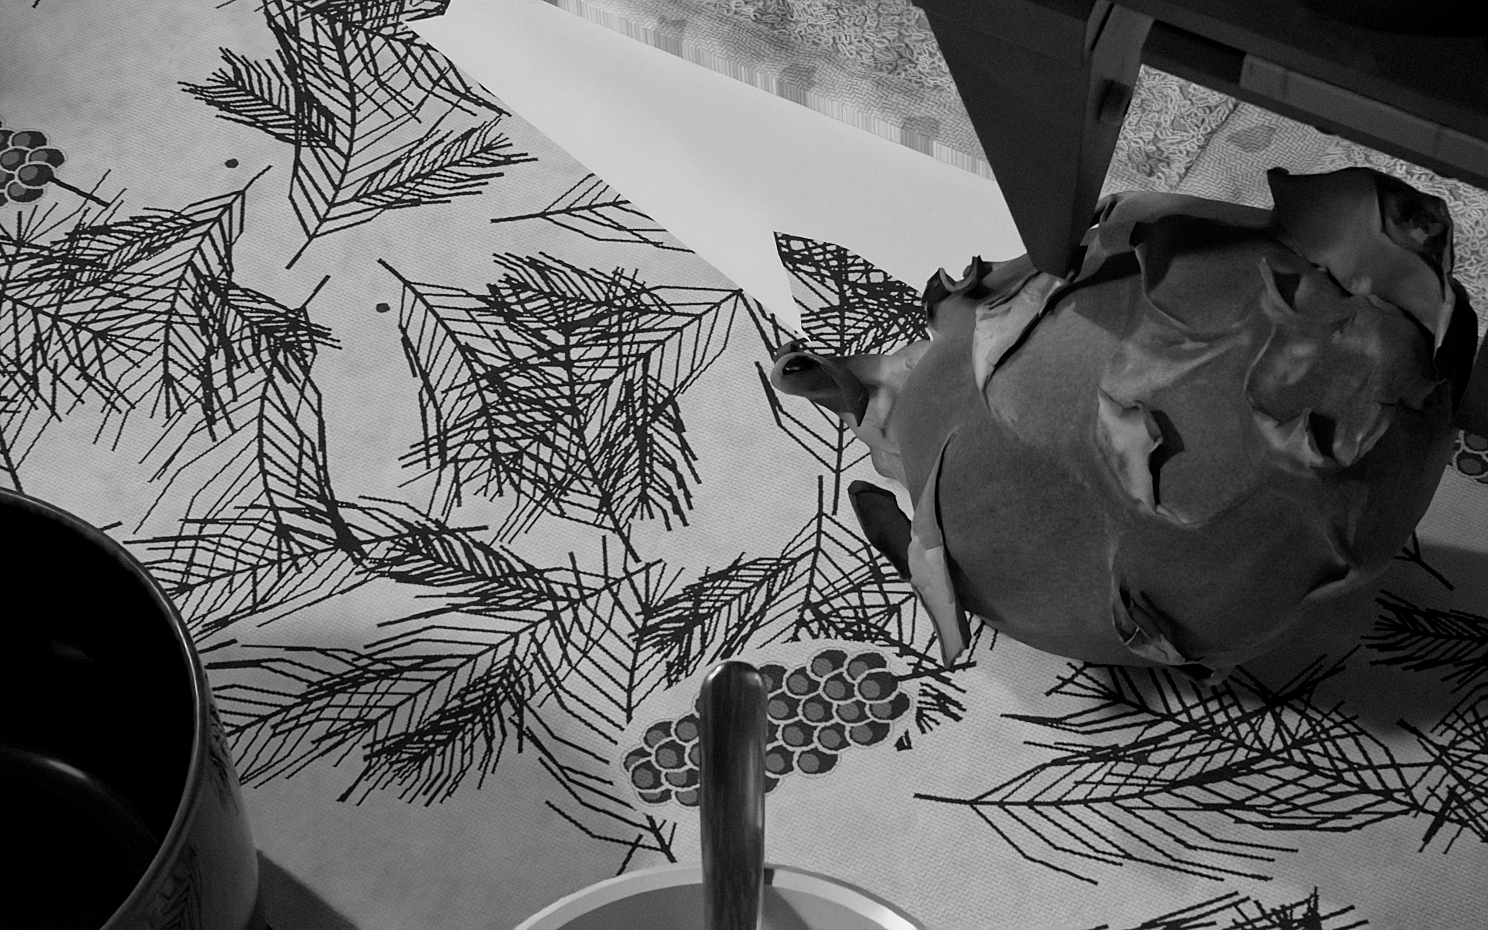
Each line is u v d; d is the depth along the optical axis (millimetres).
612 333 747
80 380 746
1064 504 641
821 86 778
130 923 589
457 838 677
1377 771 678
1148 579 638
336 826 680
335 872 674
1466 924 658
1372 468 623
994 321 650
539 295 754
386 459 731
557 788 684
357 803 683
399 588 711
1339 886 664
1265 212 649
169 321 753
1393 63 532
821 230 760
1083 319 641
